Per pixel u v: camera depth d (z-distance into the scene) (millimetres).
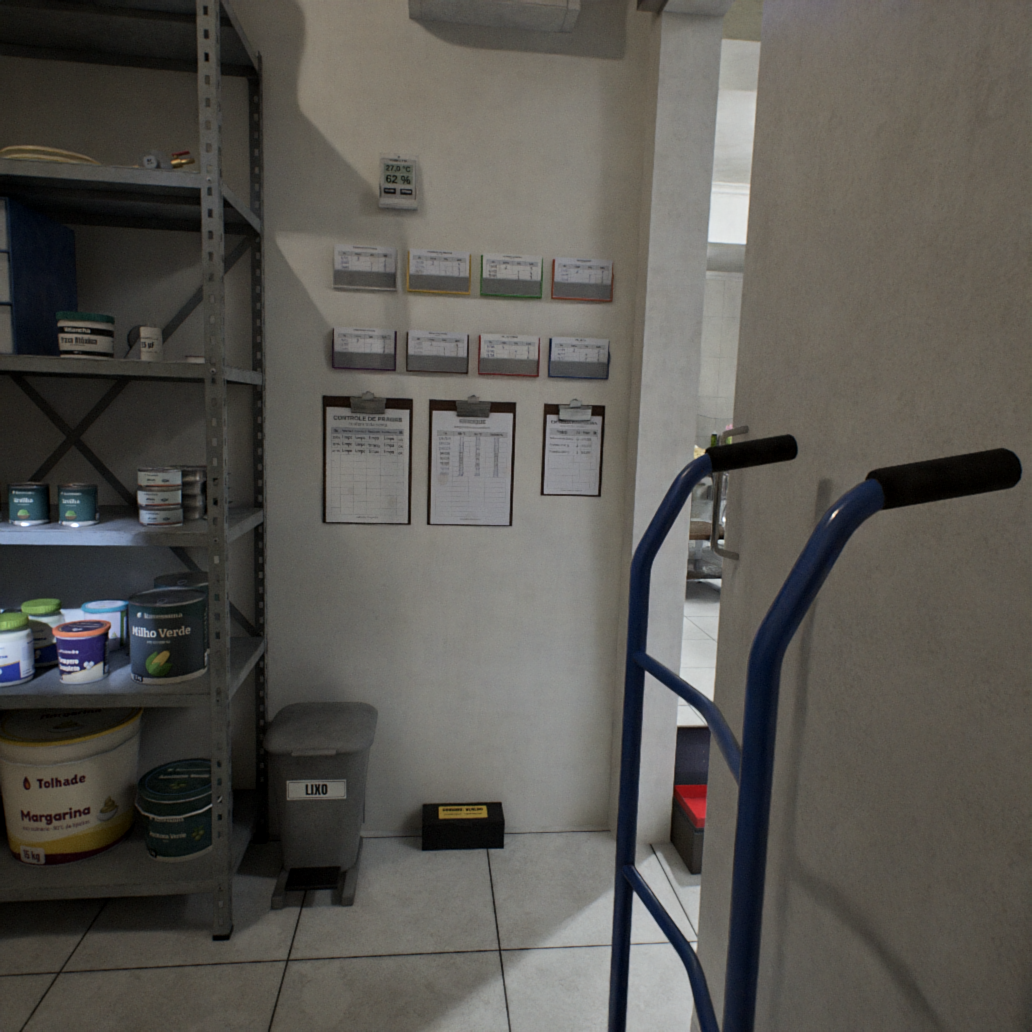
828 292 921
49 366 1453
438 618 2018
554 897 1818
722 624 1228
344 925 1696
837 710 882
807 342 969
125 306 1834
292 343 1887
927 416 733
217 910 1628
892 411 788
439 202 1881
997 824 635
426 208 1880
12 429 1843
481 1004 1485
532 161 1892
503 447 1974
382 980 1538
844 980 859
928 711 723
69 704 1540
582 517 2025
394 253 1872
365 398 1912
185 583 1776
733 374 9774
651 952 1644
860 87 863
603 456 2009
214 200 1444
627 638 910
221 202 1465
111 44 1703
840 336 892
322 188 1848
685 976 1578
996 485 554
